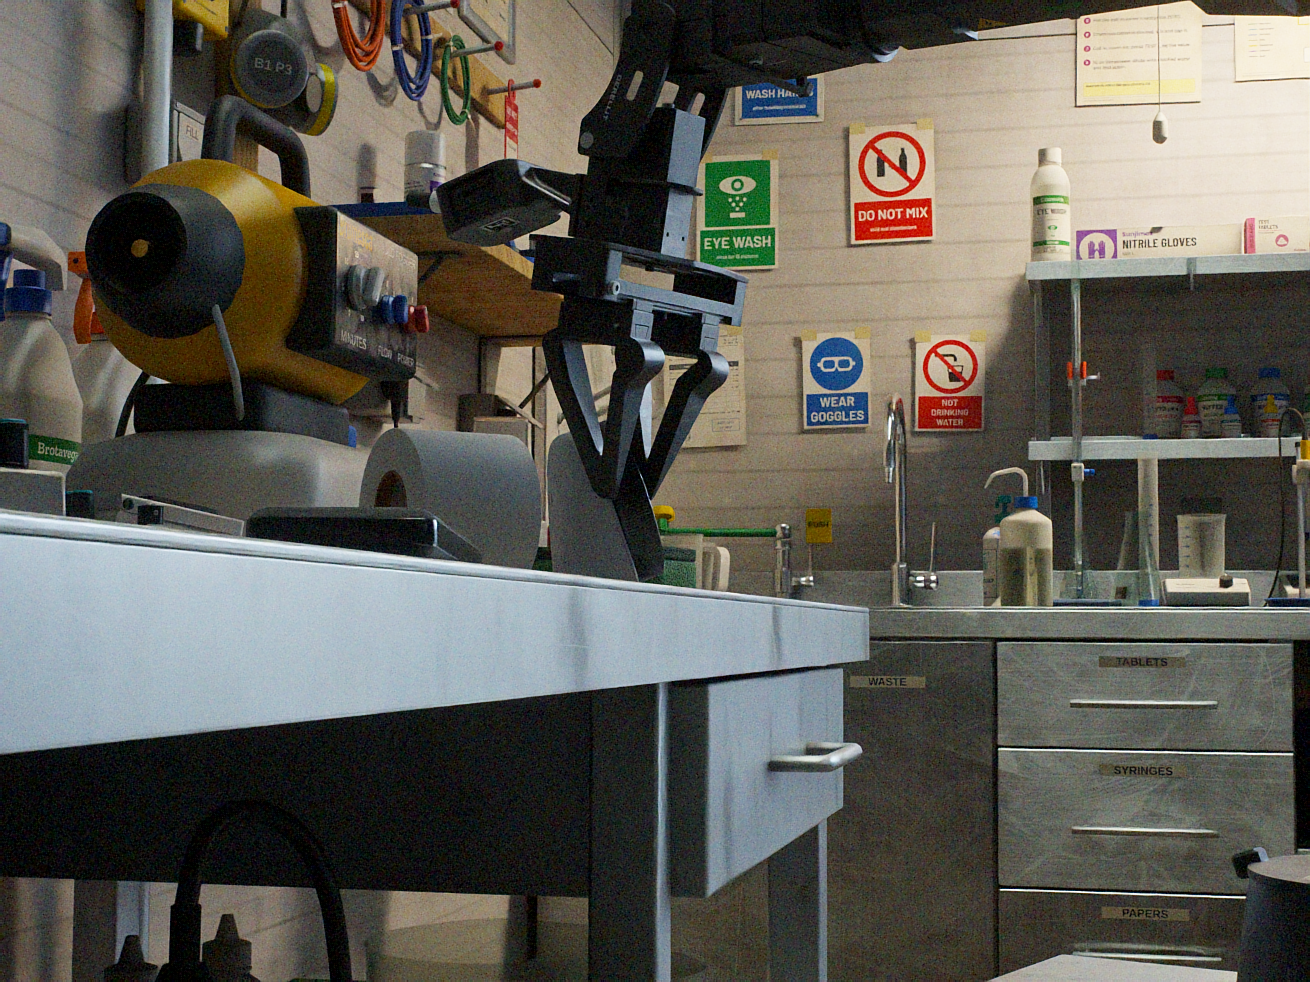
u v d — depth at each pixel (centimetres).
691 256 353.3
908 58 347.1
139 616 36.1
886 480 315.2
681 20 87.9
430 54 245.8
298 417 136.9
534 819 96.2
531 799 96.3
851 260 346.7
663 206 89.3
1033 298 339.1
